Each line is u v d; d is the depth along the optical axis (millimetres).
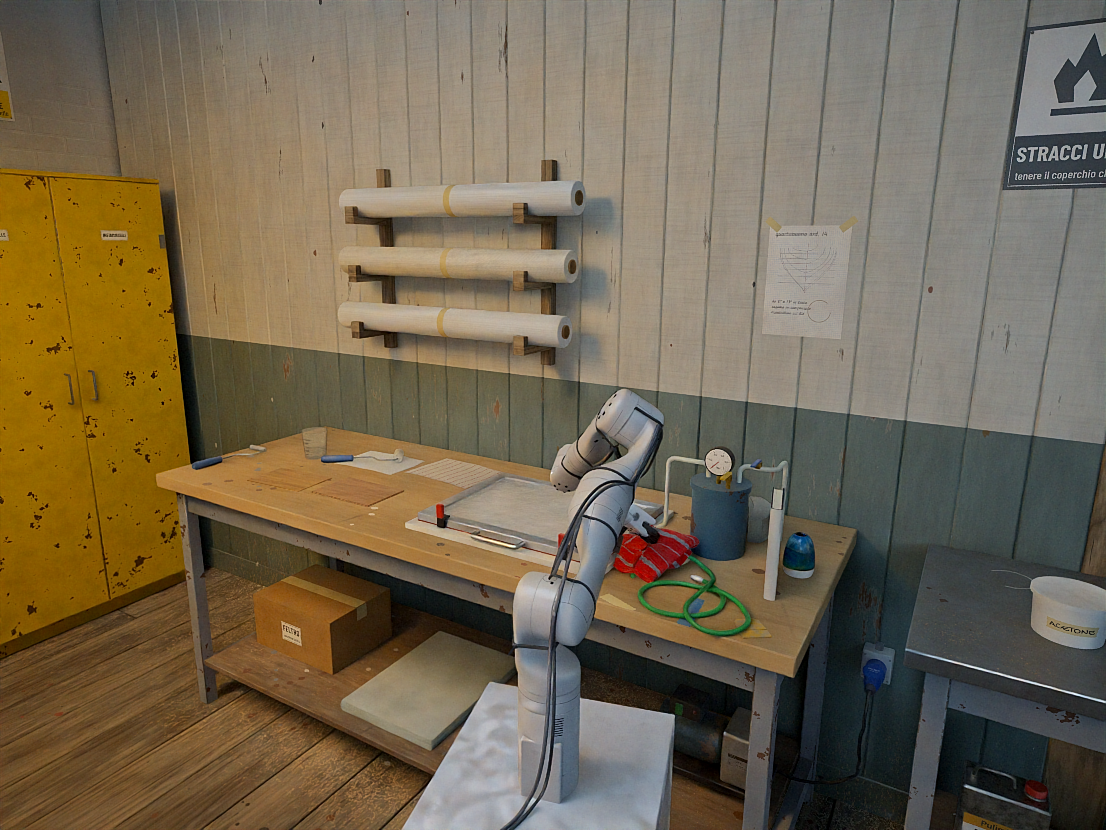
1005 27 1655
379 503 2206
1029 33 1634
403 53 2522
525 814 1034
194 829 2111
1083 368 1703
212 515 2428
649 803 1064
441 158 2532
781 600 1630
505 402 2588
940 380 1861
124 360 3174
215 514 2418
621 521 1147
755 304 2067
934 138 1766
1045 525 1804
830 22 1836
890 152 1820
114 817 2153
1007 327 1764
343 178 2778
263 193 3023
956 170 1756
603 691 2453
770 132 1956
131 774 2323
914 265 1841
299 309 3048
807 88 1889
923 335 1861
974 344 1807
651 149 2134
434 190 2377
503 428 2616
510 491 2266
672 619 1547
